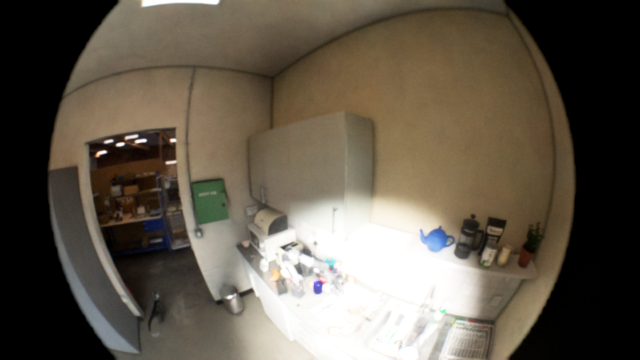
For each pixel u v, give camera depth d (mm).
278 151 1249
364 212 1006
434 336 456
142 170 2291
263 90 1745
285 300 965
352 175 853
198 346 760
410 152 815
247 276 1849
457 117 564
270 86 1799
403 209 885
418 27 532
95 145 1394
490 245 361
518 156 297
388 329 672
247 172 1770
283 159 1207
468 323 358
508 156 355
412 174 823
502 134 366
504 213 387
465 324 346
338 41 1012
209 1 370
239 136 1646
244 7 552
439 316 538
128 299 573
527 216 242
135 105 750
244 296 1791
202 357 635
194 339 831
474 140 513
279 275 1223
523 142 253
